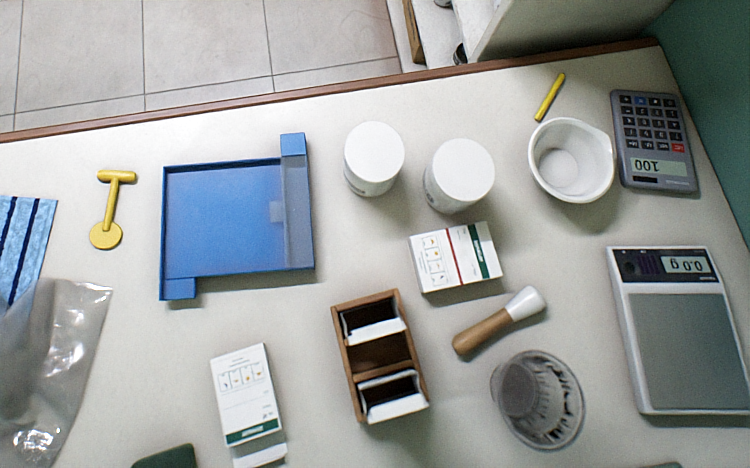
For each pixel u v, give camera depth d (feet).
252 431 2.489
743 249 2.804
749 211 2.777
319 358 2.673
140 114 3.185
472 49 3.630
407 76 3.225
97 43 6.613
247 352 2.618
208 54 6.511
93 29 6.689
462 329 2.703
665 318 2.594
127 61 6.508
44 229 2.936
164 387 2.646
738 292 2.728
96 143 3.127
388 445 2.527
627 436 2.512
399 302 2.617
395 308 2.515
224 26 6.649
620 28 3.311
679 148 2.952
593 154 2.876
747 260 2.784
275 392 2.621
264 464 2.514
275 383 2.638
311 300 2.775
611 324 2.691
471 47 3.636
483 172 2.626
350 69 6.381
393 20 6.105
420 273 2.701
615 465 2.471
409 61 5.909
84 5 6.823
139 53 6.544
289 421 2.576
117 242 2.896
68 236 2.933
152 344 2.719
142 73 6.442
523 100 3.148
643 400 2.485
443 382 2.618
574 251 2.826
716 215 2.872
